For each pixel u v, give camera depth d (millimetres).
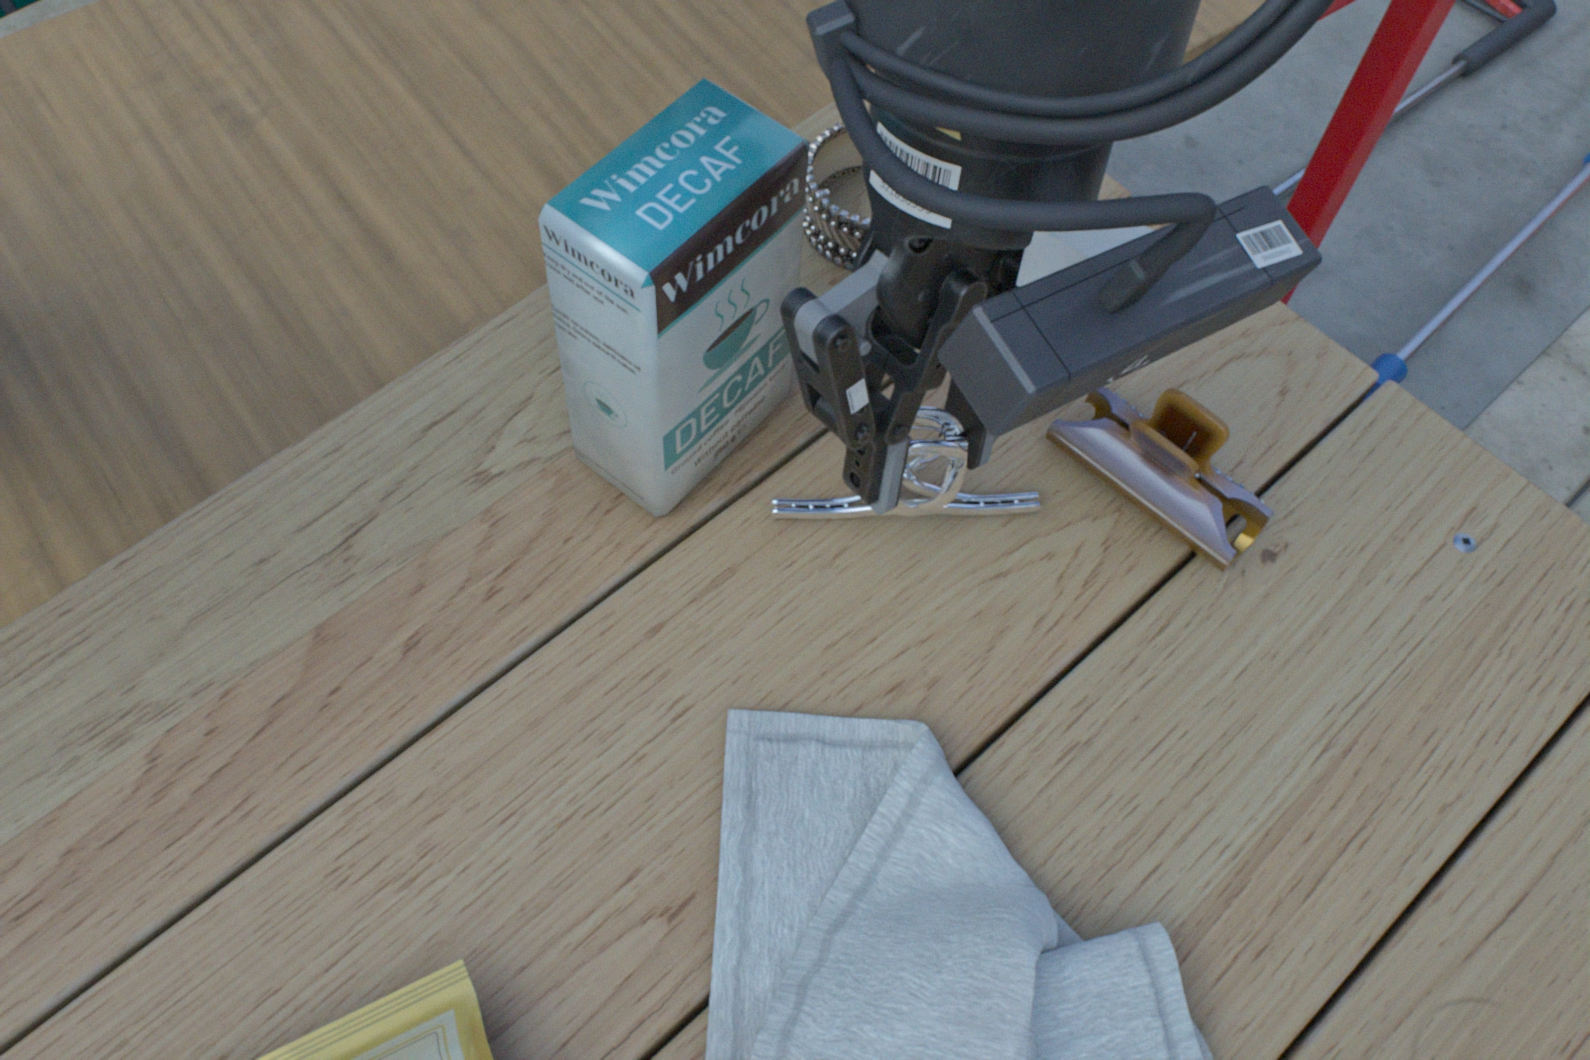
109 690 503
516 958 459
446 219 769
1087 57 355
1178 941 469
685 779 493
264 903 465
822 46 380
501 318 597
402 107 813
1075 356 368
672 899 470
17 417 692
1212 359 598
